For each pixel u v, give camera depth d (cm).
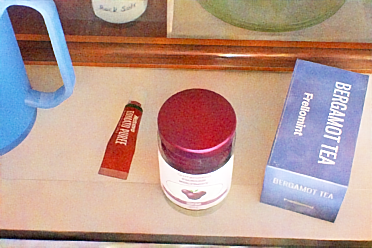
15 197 62.8
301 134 58.9
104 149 66.3
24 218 61.4
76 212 61.8
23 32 74.7
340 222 61.1
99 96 70.5
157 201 62.5
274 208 62.0
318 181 56.2
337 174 56.3
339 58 68.6
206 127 53.5
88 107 69.6
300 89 62.3
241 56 68.9
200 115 54.2
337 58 68.6
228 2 74.2
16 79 61.1
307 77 63.2
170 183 57.8
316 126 59.5
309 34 74.0
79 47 69.3
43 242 55.7
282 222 61.1
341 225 60.9
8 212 61.8
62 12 76.8
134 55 69.3
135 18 74.8
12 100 61.6
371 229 60.7
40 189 63.3
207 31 74.3
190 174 55.4
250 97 70.5
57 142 66.8
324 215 60.5
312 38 71.3
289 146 58.2
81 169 64.8
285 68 72.2
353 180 64.0
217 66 72.3
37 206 62.2
